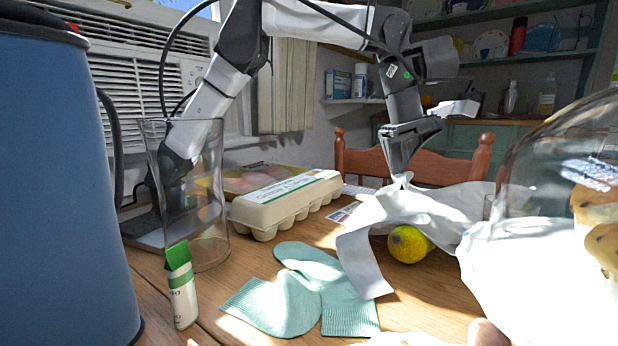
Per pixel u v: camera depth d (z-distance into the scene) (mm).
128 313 244
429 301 309
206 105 451
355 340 258
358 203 616
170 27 606
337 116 1361
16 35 163
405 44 398
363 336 260
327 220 531
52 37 174
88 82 201
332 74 1293
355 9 400
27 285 179
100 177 212
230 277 355
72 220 197
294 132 1186
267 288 329
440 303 306
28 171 174
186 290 266
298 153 1233
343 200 643
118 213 574
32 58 170
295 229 493
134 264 386
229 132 944
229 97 453
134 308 253
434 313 291
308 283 338
